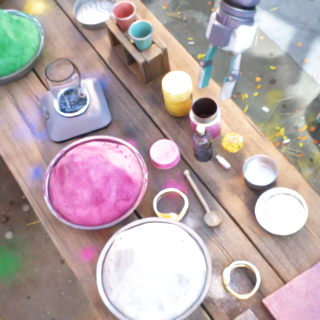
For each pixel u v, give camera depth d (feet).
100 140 4.239
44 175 4.335
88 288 3.885
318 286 3.663
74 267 3.966
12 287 6.632
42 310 6.465
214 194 4.108
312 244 3.851
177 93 4.201
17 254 6.817
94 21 4.995
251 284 3.772
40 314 6.446
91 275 3.925
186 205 4.048
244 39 3.567
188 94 4.257
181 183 4.173
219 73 7.707
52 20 5.060
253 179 4.112
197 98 4.502
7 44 4.555
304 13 8.008
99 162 3.781
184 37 8.063
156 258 3.406
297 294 3.655
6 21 4.573
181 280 3.553
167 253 3.453
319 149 7.010
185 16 8.241
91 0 5.115
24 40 4.636
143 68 4.409
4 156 4.455
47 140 4.479
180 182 4.178
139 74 4.626
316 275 3.697
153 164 4.267
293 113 7.279
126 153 4.056
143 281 3.440
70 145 4.229
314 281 3.681
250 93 7.502
